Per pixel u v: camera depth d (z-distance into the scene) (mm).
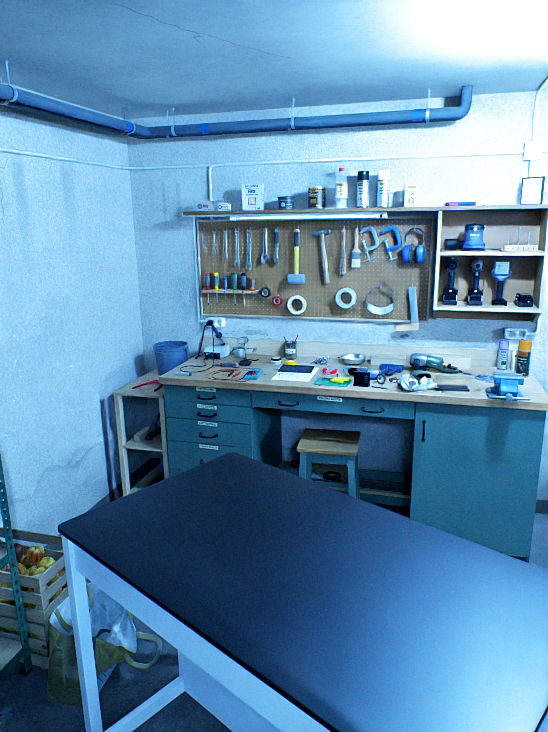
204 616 1232
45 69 2311
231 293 3551
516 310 2921
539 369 3184
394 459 3555
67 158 2939
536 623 1195
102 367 3391
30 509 2840
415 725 960
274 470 1939
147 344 3836
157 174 3516
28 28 1818
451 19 1797
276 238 3343
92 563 1529
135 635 2342
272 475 1902
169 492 1795
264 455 3350
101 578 1509
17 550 2396
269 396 3004
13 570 2130
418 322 3276
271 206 3371
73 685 2060
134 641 2338
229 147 3352
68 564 1609
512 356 3115
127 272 3606
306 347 3505
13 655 2168
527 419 2668
